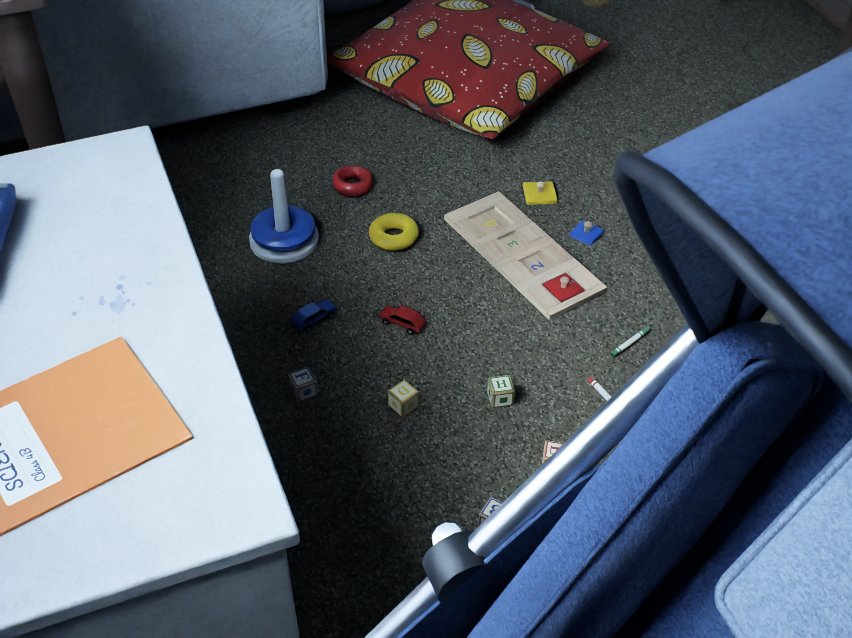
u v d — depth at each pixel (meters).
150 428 1.015
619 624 0.622
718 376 0.517
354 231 1.864
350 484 1.487
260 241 1.789
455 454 1.525
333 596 1.364
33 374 1.067
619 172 0.363
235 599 0.994
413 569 1.393
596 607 0.605
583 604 0.599
